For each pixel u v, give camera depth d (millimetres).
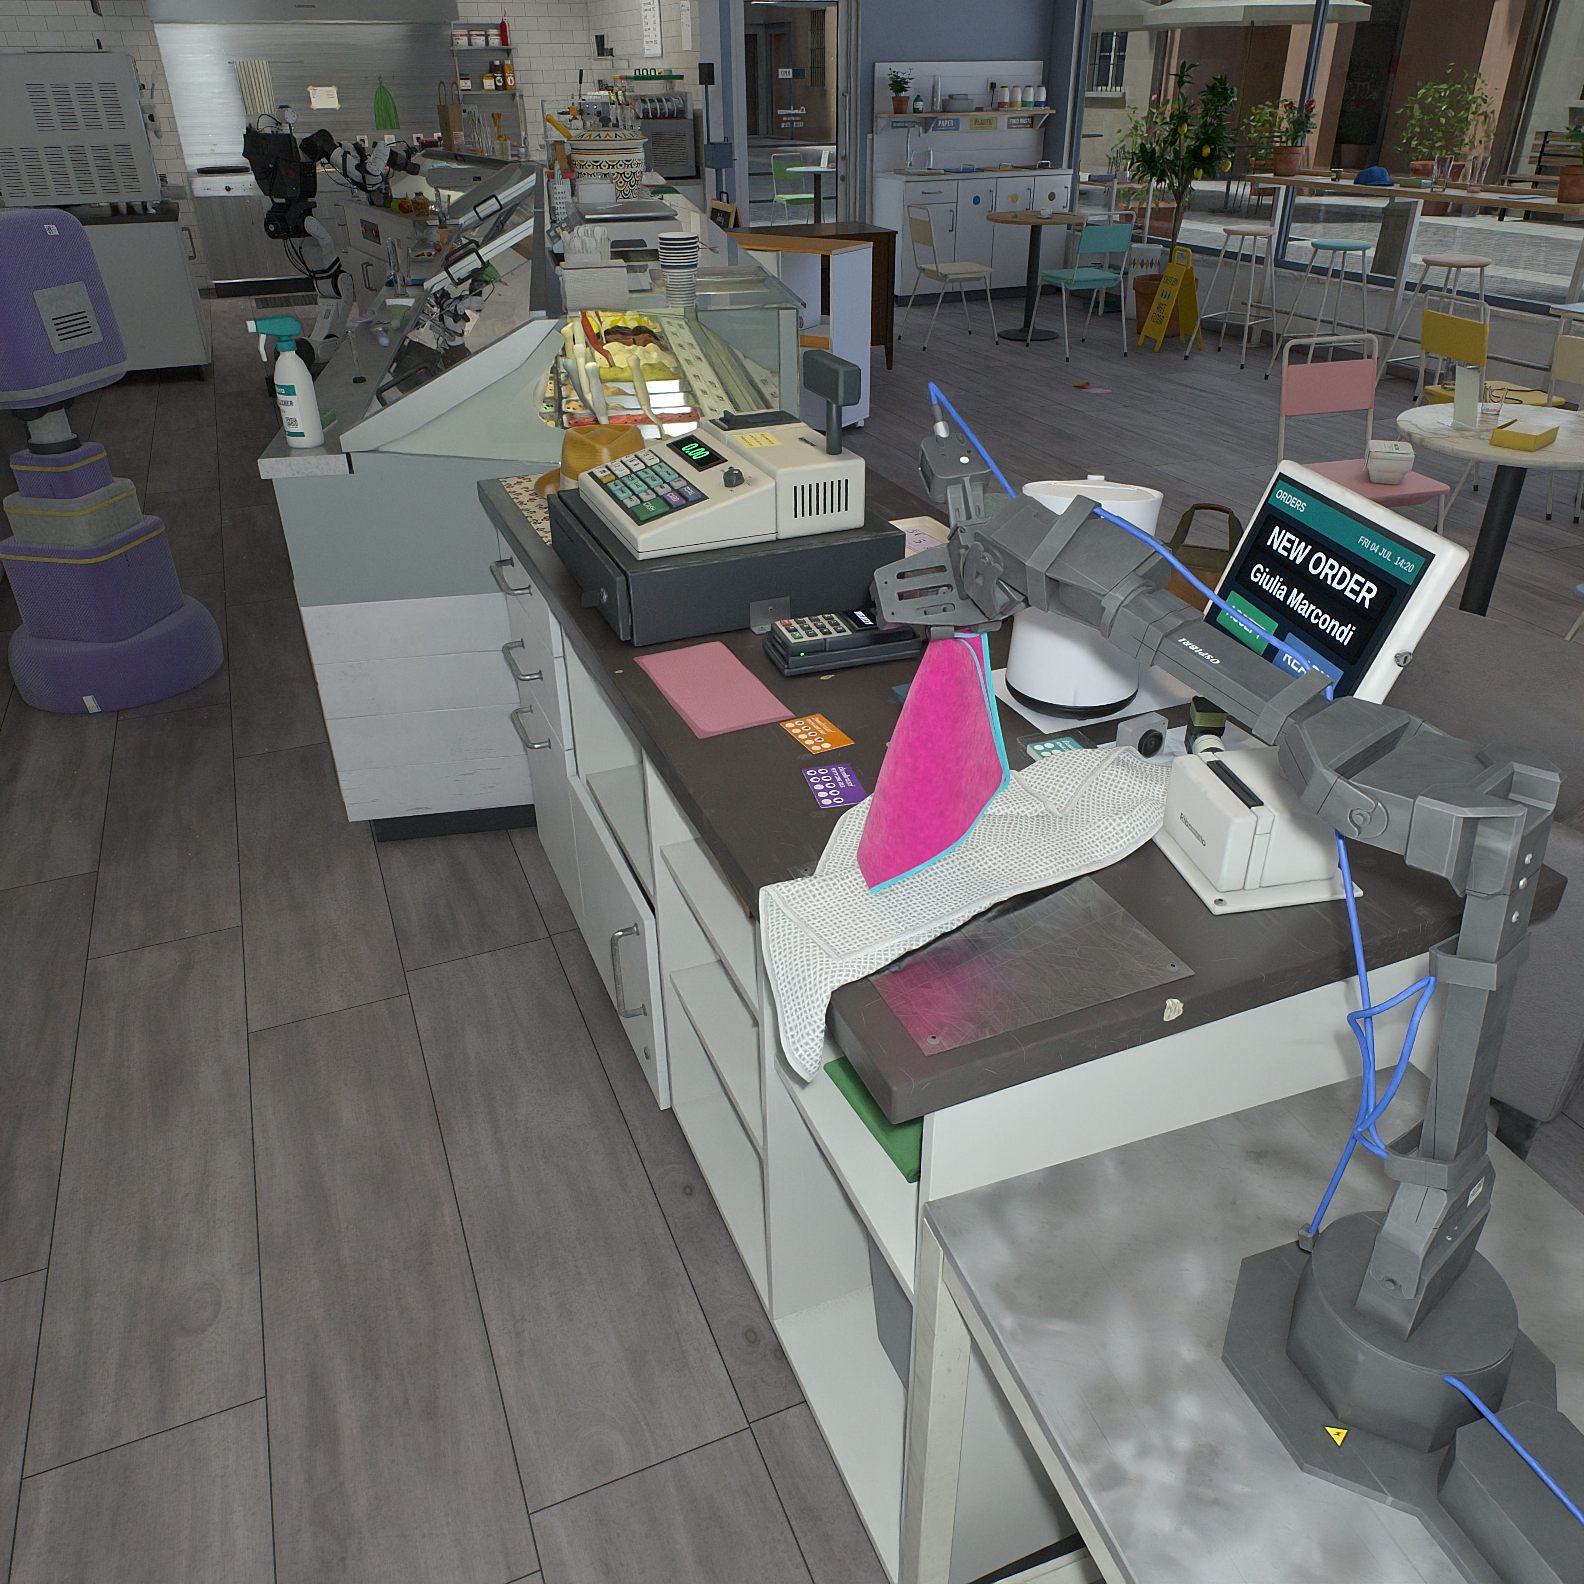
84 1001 2481
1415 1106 1062
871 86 9198
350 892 2801
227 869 2888
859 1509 1467
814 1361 1631
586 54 11028
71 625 3578
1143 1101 1105
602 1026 2400
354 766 2853
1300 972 1086
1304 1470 787
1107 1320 885
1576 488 5329
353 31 10292
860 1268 1706
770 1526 1574
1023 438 6140
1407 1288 751
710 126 8898
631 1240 1960
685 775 1376
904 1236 1224
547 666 2197
